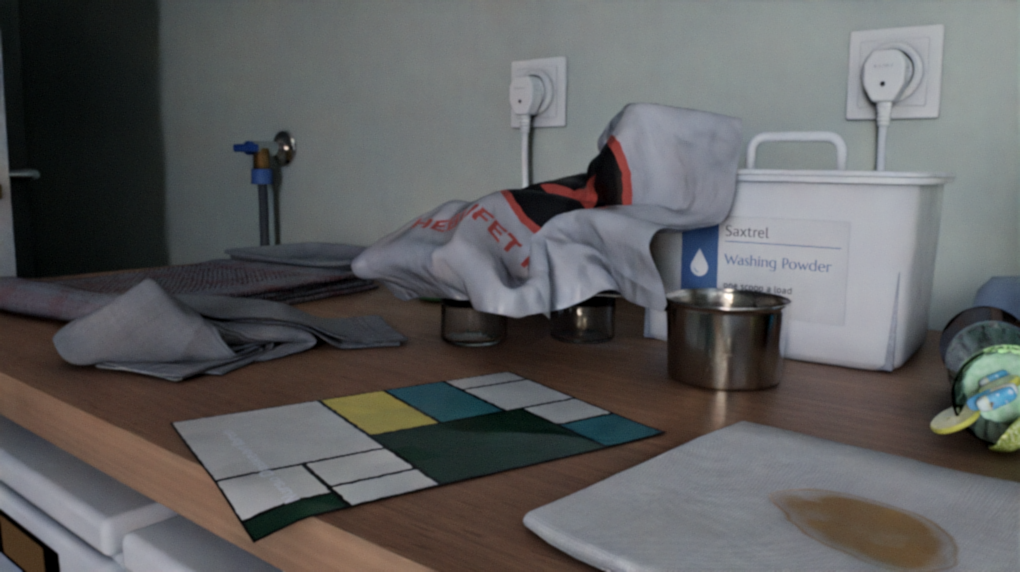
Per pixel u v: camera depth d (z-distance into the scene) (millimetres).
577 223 514
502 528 301
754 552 268
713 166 549
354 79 1156
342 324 654
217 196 1415
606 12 886
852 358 543
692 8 822
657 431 411
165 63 1482
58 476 472
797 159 772
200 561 374
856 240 530
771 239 564
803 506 301
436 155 1070
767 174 553
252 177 1236
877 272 526
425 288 588
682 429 418
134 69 1558
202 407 447
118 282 801
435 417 433
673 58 842
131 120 1586
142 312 509
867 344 536
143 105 1549
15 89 1910
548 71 933
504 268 536
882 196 517
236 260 970
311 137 1232
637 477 334
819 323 552
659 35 849
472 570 269
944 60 681
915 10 691
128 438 404
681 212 555
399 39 1091
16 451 512
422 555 280
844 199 531
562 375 525
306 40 1215
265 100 1296
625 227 483
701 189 553
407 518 309
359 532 297
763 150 792
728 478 334
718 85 814
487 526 303
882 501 309
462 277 519
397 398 468
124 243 1658
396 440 396
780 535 281
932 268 598
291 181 1275
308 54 1216
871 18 715
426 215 599
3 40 1877
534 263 522
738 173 564
